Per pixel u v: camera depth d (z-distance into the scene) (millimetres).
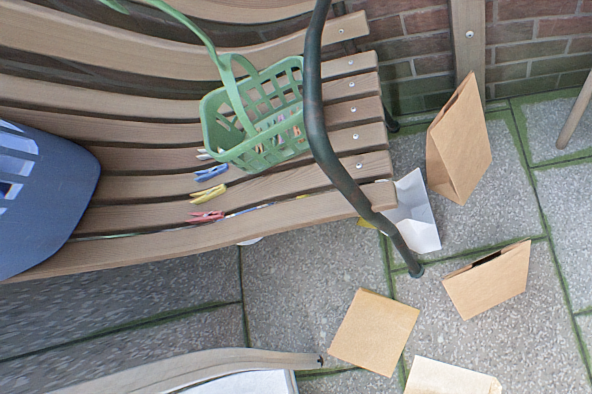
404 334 881
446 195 1018
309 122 383
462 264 959
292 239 956
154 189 536
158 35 663
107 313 862
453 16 730
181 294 875
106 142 568
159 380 404
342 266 940
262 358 572
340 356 814
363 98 617
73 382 819
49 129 563
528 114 1140
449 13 769
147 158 555
